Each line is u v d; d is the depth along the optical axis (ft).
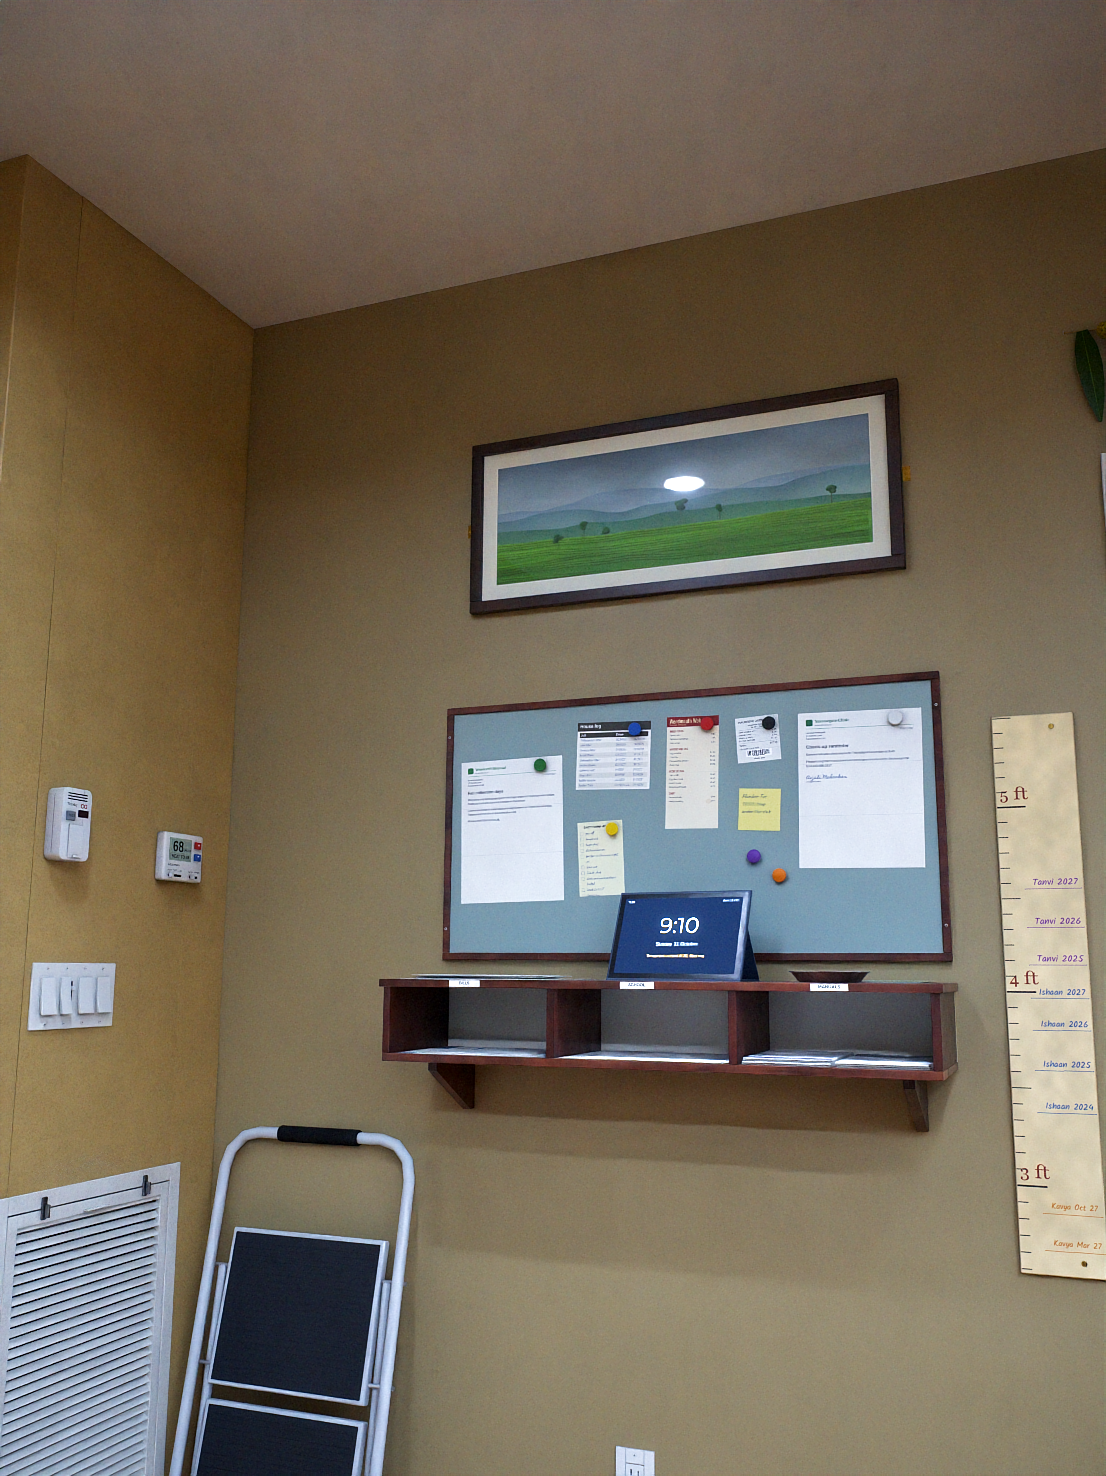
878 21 6.558
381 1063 8.353
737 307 8.274
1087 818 6.999
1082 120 7.310
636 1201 7.584
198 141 7.542
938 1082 7.065
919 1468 6.792
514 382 8.811
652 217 8.277
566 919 8.005
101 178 7.901
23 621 7.404
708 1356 7.287
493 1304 7.809
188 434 8.924
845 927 7.361
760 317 8.203
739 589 7.960
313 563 9.195
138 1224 8.021
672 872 7.798
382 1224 8.167
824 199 8.073
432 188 7.983
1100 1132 6.729
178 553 8.745
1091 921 6.908
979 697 7.315
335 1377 7.756
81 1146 7.580
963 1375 6.785
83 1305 7.552
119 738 8.093
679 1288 7.409
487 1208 7.922
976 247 7.747
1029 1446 6.617
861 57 6.817
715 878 7.692
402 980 7.486
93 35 6.688
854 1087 7.227
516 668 8.450
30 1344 7.158
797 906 7.482
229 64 6.897
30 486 7.517
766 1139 7.361
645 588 8.128
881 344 7.872
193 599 8.867
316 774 8.897
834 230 8.109
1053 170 7.647
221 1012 8.873
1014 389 7.524
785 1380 7.112
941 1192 6.969
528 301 8.874
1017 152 7.599
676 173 7.819
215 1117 8.755
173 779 8.555
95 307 8.125
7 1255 7.007
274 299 9.320
